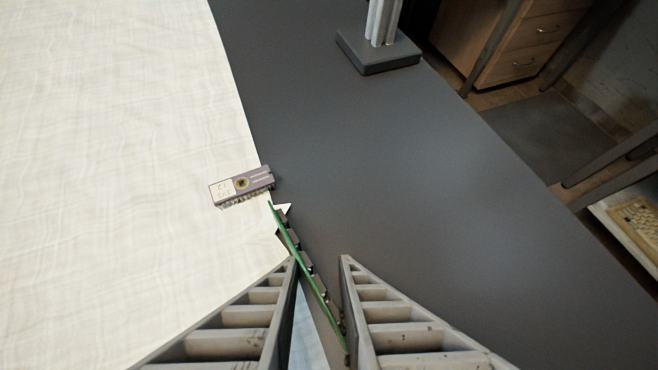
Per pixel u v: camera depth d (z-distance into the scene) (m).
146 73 0.207
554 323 0.128
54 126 0.174
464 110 0.205
